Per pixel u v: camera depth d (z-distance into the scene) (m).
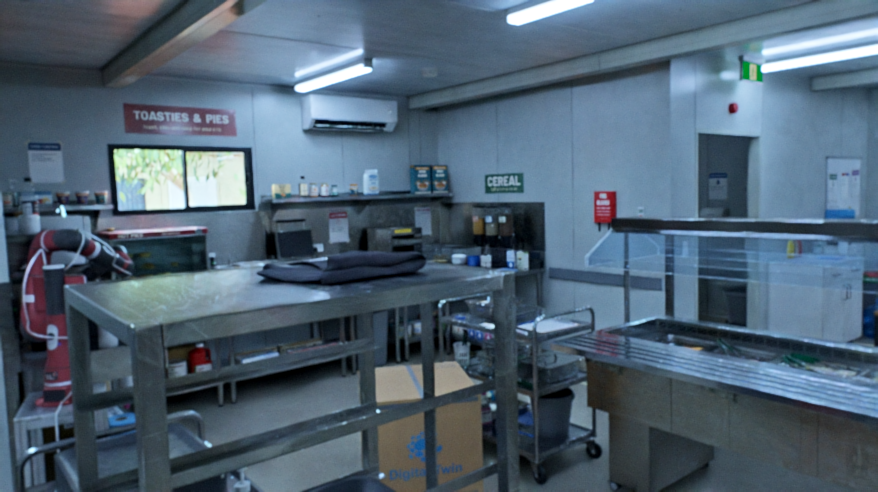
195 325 0.637
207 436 4.399
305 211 6.124
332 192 6.046
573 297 5.754
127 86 5.095
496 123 6.366
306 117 5.966
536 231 6.046
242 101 5.691
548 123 5.834
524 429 3.931
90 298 0.791
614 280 5.362
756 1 3.640
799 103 6.316
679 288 5.060
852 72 6.146
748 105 5.653
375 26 3.901
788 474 3.579
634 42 4.573
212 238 5.569
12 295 3.601
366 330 1.233
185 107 5.379
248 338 5.819
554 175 5.823
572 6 3.606
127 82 4.819
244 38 4.110
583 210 5.592
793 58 5.247
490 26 3.986
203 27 3.312
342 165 6.362
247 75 5.368
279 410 4.878
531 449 3.629
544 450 3.581
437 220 7.166
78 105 4.886
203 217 5.513
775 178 6.055
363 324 1.229
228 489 1.816
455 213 6.971
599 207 5.397
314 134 6.154
